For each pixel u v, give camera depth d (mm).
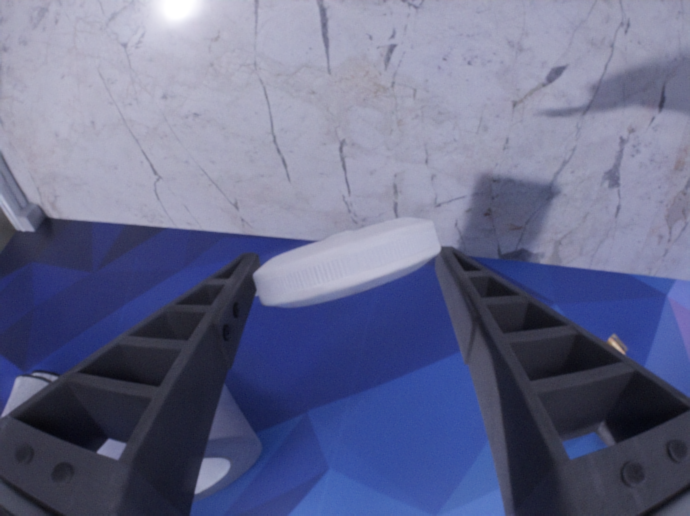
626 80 195
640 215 288
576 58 199
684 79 169
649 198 269
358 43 231
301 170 332
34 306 341
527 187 300
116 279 372
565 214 313
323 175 332
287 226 394
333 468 241
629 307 321
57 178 388
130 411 51
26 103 287
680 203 259
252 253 106
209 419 64
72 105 292
